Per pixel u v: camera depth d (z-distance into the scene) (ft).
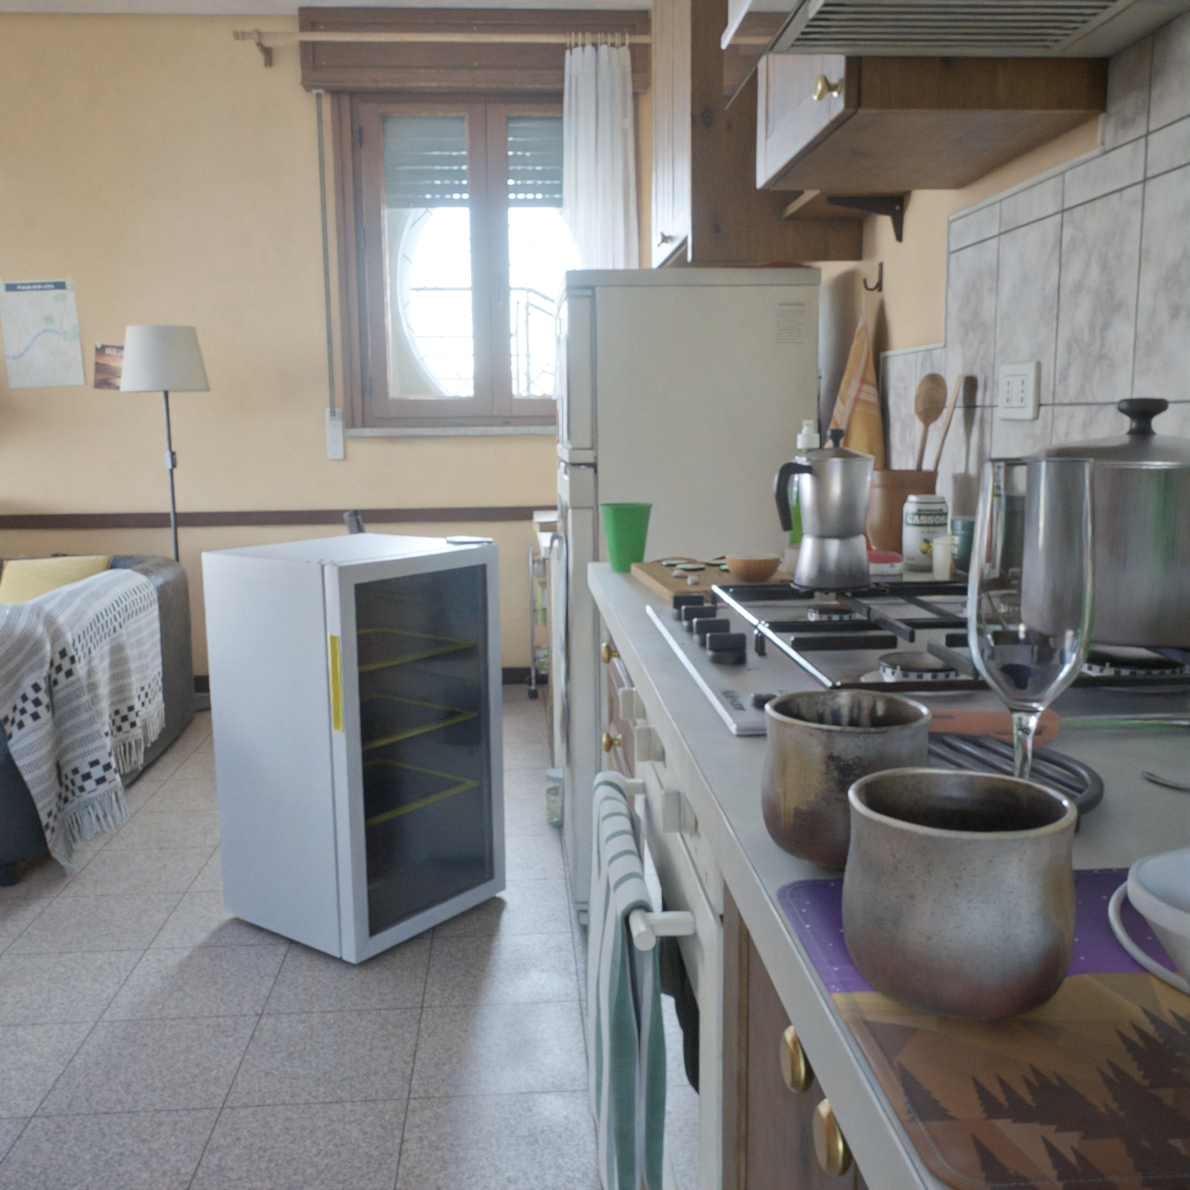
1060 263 5.046
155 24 14.997
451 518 16.158
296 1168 5.918
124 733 11.168
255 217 15.436
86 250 15.360
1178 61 4.123
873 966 1.511
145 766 12.857
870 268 7.765
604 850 4.230
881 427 7.422
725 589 4.712
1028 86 4.600
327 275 15.510
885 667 3.370
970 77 4.580
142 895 9.354
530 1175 5.841
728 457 8.184
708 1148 3.151
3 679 9.296
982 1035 1.487
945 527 5.863
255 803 8.479
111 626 10.985
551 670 12.666
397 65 14.977
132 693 11.205
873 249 7.693
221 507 15.982
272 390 15.789
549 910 8.977
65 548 15.929
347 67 14.941
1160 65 4.236
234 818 8.662
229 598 8.347
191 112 15.186
